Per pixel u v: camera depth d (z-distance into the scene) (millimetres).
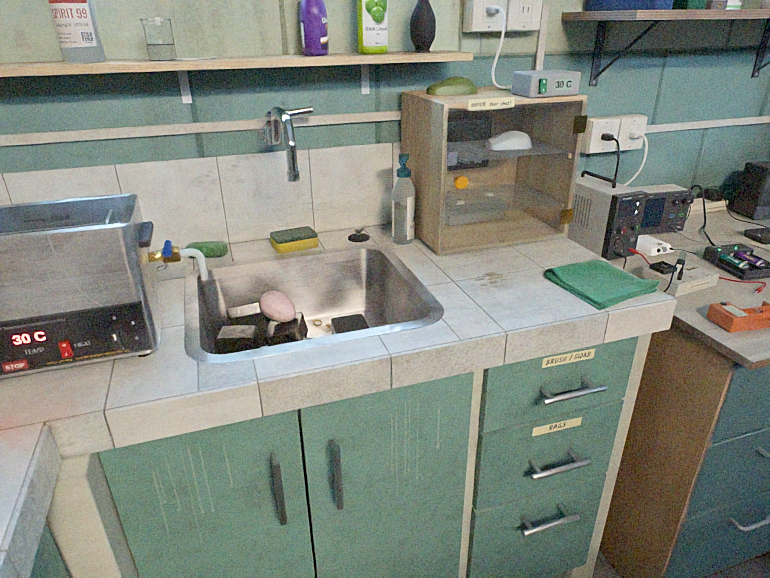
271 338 1070
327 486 916
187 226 1195
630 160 1525
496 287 1025
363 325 1106
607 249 1276
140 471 784
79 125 1059
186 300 985
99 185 1103
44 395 741
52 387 757
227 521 878
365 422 883
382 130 1258
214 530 877
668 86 1460
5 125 1020
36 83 1008
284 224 1264
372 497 962
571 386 1007
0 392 748
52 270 716
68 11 900
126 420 724
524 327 893
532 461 1055
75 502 701
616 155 1502
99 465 760
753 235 1408
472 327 893
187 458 801
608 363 1013
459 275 1075
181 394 741
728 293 1145
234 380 767
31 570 612
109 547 750
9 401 730
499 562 1176
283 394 787
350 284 1225
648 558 1262
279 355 824
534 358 945
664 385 1132
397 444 927
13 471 616
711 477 1114
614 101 1426
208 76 1095
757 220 1553
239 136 1163
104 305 757
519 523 1139
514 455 1039
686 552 1219
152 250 1193
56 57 1001
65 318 747
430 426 934
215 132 1144
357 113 1215
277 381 774
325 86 1177
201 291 1091
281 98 1158
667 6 1101
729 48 1473
